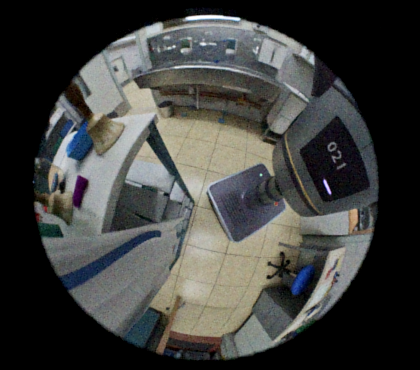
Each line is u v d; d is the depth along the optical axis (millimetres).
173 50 457
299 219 1036
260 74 619
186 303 724
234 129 1390
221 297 766
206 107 1501
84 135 89
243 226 755
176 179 388
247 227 753
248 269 880
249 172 882
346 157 57
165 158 243
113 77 635
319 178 137
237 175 870
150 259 161
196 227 1013
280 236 983
